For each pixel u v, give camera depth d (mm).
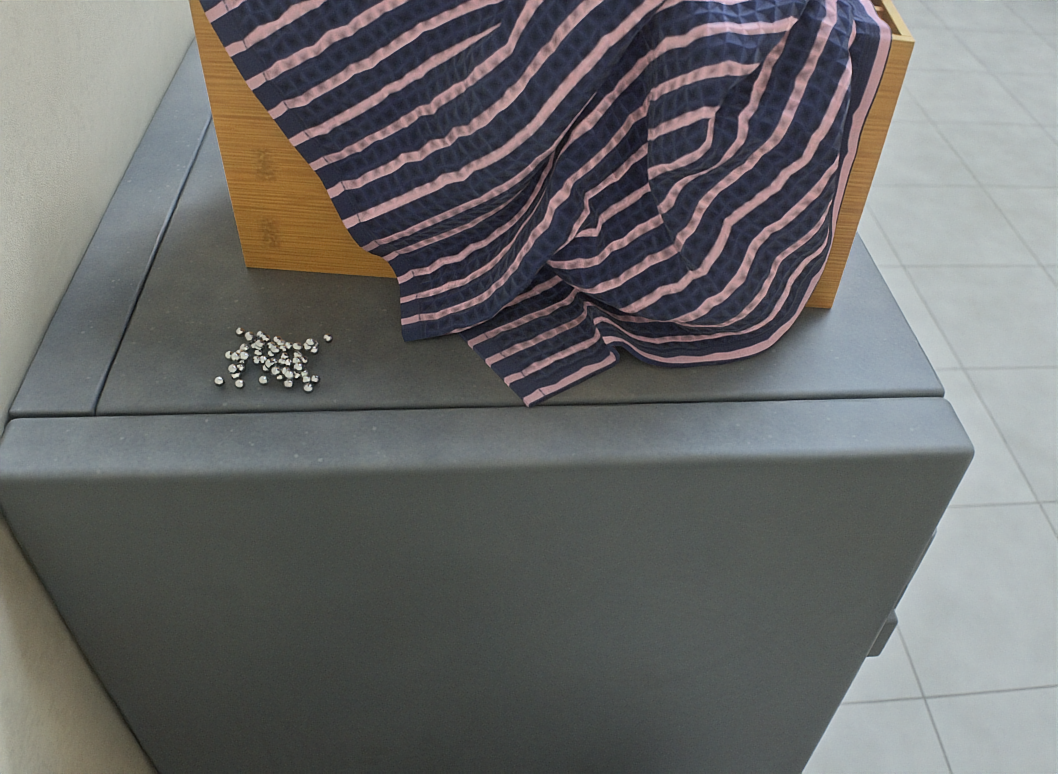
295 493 405
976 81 2713
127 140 579
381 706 543
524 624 492
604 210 440
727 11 371
